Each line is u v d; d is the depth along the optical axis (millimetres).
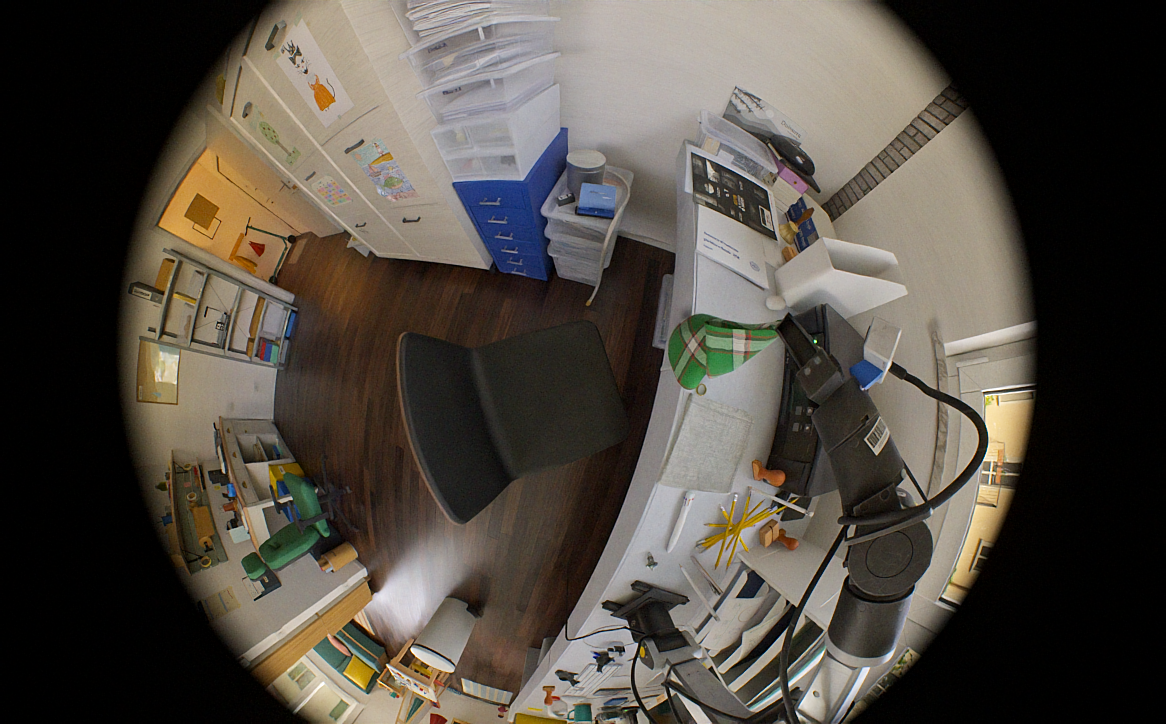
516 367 679
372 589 629
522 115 350
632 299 1204
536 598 829
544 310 1184
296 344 1107
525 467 621
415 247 955
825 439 86
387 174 412
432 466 358
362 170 359
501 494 998
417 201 579
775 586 131
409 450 1018
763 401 362
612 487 1019
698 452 341
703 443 344
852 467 52
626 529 354
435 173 459
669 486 329
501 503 987
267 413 802
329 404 1028
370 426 1027
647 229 1163
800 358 138
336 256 1296
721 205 433
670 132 532
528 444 639
